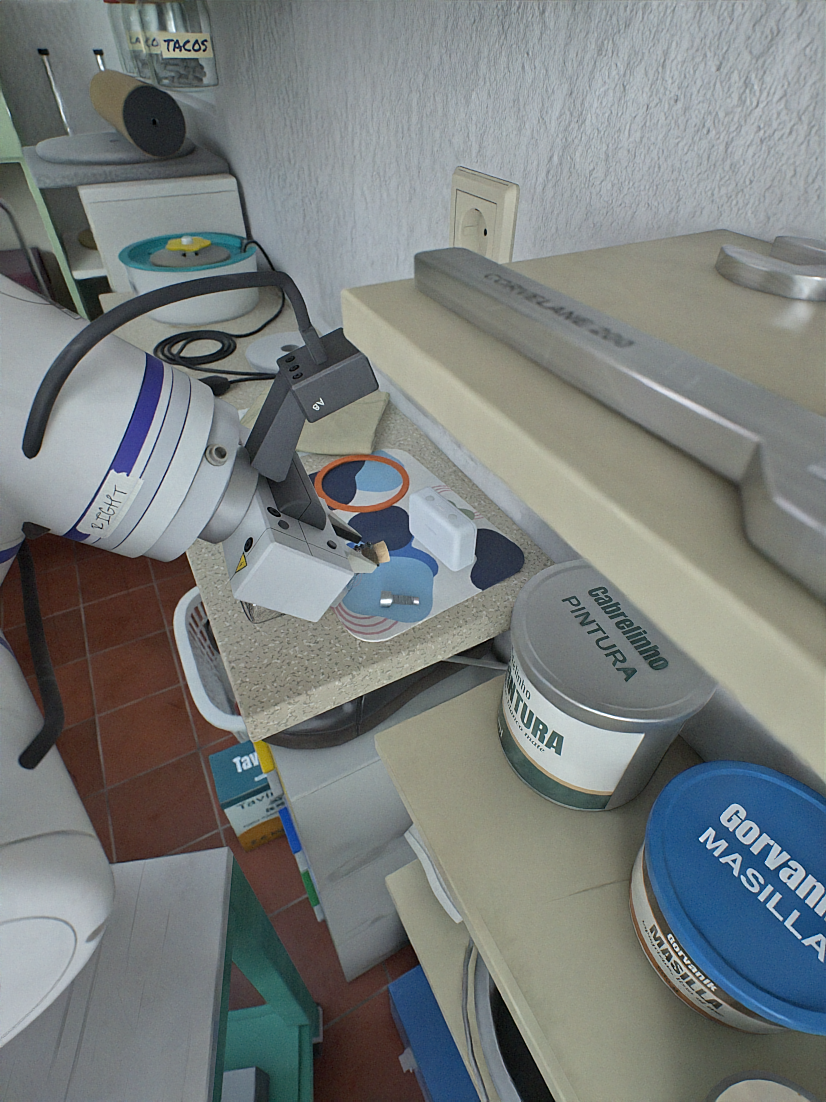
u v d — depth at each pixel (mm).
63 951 177
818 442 106
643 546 107
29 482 233
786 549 94
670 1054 284
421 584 464
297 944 1034
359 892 735
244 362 771
